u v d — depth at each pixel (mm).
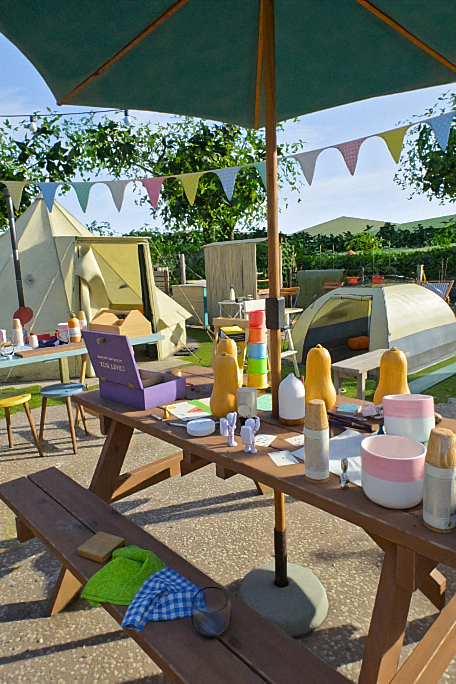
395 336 4988
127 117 2835
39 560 2057
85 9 1408
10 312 5494
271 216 1495
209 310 8589
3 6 1275
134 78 1861
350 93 2015
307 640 1568
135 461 3041
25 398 3100
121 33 1608
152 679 1449
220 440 1423
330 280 8889
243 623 1087
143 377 2086
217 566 1958
